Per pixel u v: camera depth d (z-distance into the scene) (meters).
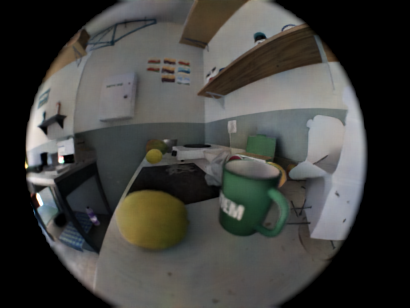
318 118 0.093
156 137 0.901
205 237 0.107
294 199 0.144
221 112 0.758
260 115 0.433
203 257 0.076
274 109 0.348
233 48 0.443
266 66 0.249
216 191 0.223
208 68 0.824
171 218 0.077
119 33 0.358
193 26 0.440
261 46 0.153
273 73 0.277
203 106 1.013
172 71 0.806
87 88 0.474
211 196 0.204
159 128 0.895
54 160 0.257
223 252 0.081
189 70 0.864
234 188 0.096
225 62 0.574
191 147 0.561
